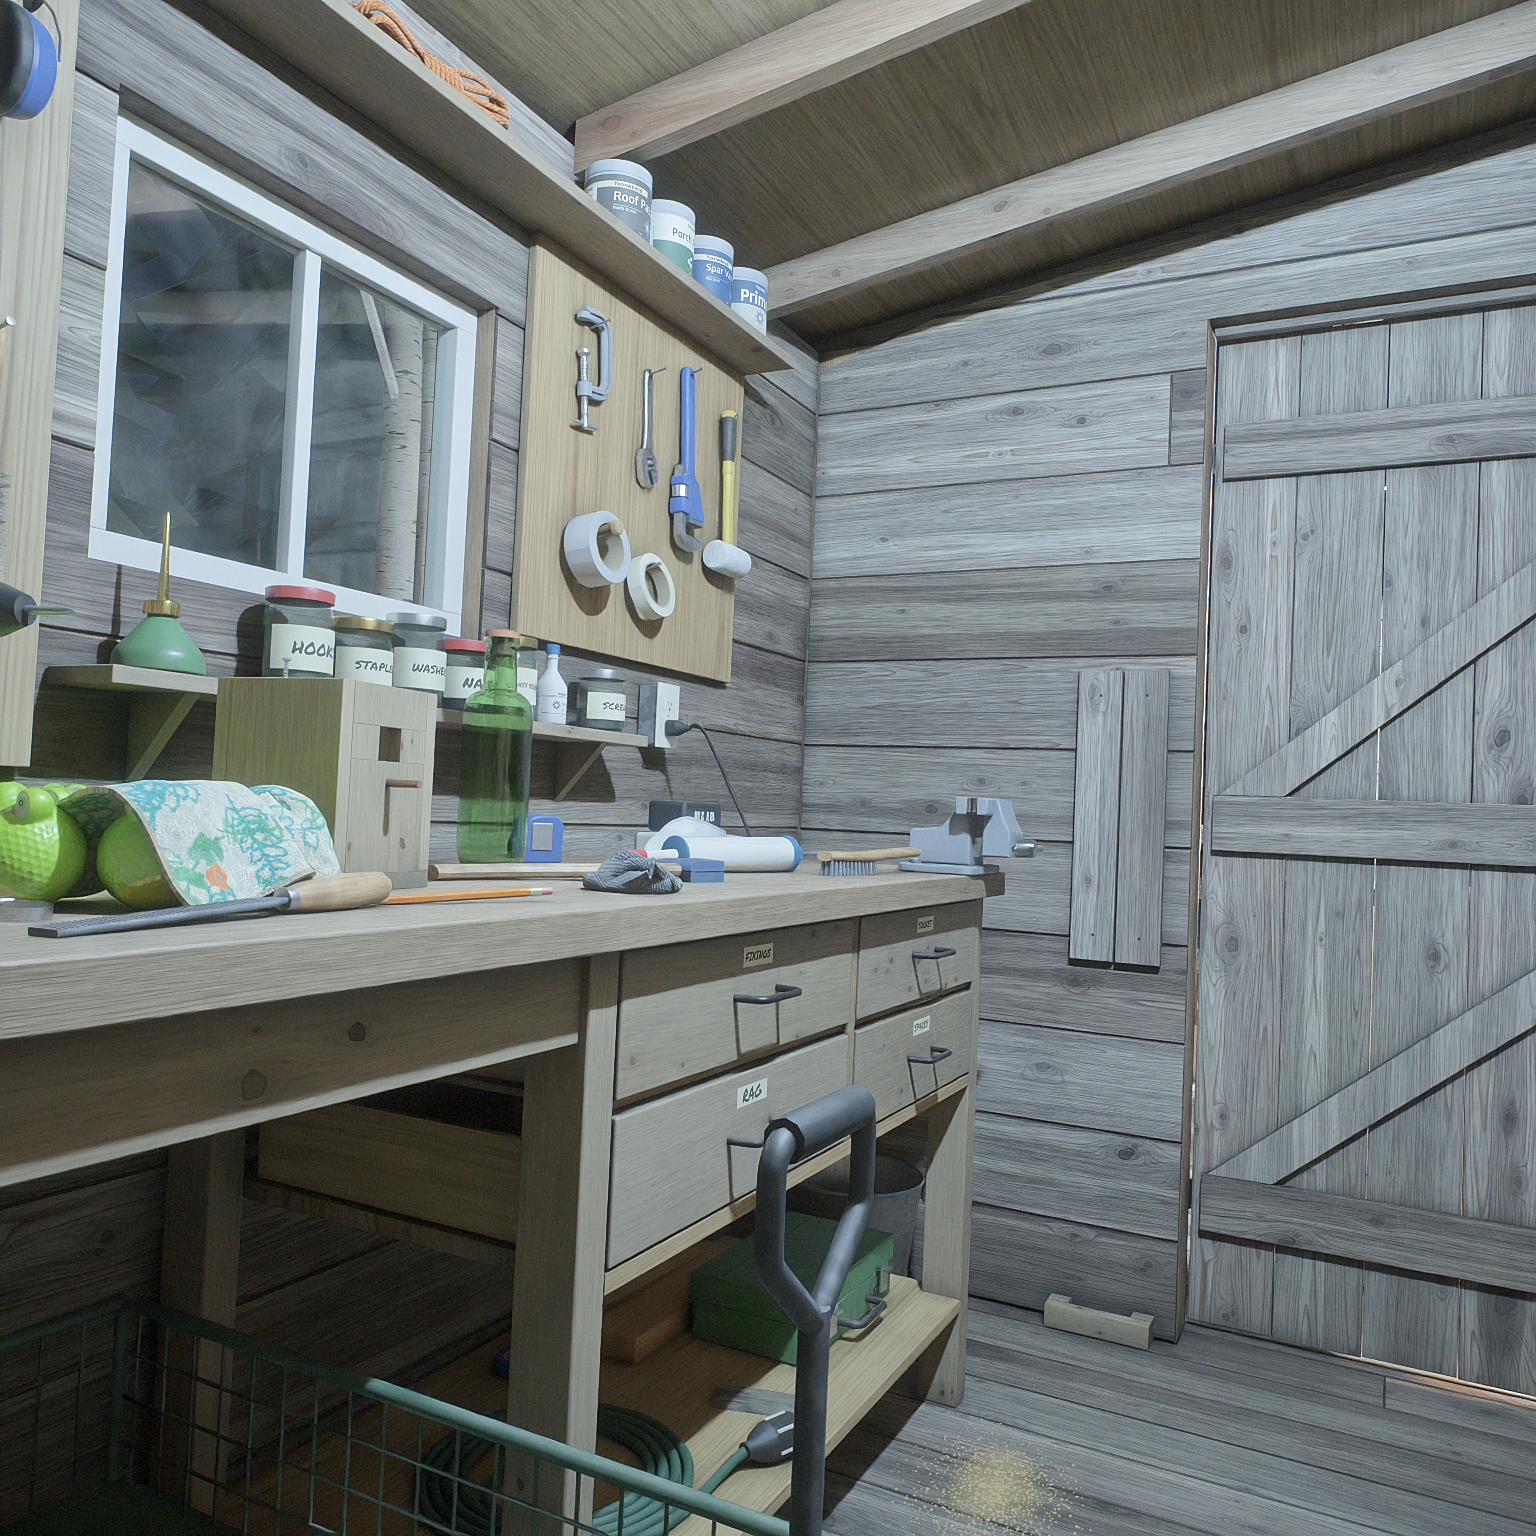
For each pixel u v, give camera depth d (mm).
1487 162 2182
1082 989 2441
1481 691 2231
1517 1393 2178
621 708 1940
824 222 2319
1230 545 2446
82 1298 1261
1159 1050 2365
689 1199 1233
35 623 1181
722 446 2326
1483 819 2202
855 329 2777
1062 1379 2158
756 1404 1632
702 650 2312
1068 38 1863
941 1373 2046
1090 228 2426
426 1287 1715
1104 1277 2392
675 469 2186
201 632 1369
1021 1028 2492
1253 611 2420
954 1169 2054
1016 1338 2319
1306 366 2397
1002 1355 2244
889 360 2706
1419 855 2246
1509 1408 2124
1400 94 1944
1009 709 2537
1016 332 2573
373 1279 1624
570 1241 1071
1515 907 2189
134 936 711
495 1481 1010
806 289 2424
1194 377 2400
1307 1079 2332
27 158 1164
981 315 2612
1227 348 2468
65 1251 1244
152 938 705
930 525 2643
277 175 1442
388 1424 1554
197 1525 1158
